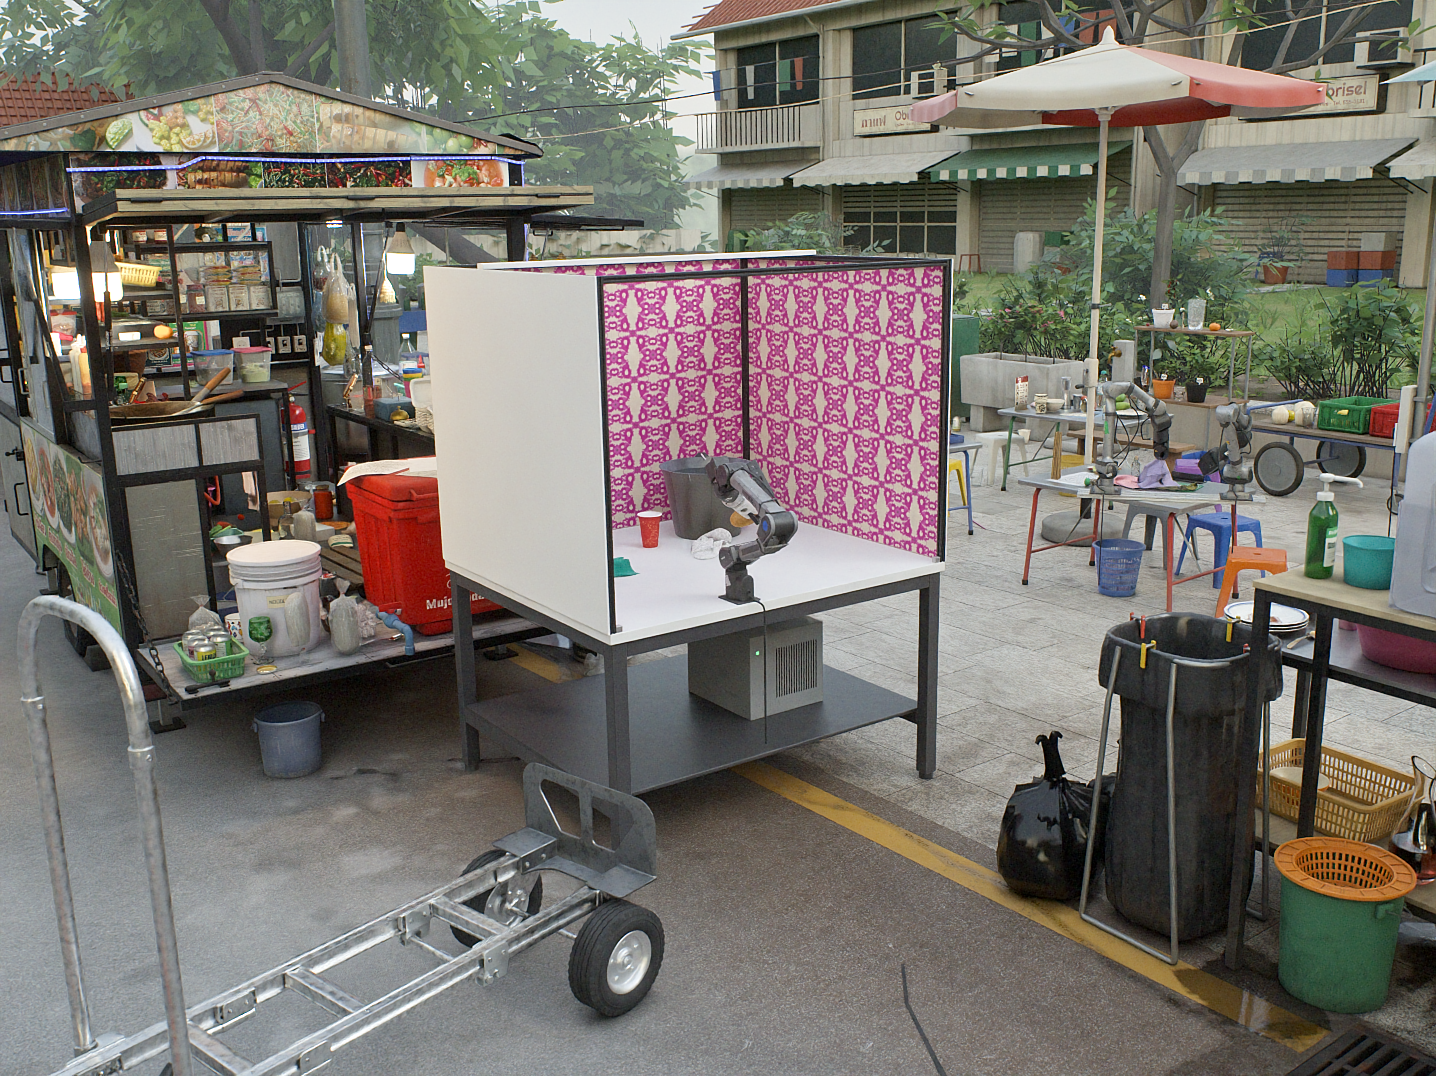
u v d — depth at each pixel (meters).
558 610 3.803
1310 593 2.981
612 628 3.601
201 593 4.876
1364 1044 3.011
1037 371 10.441
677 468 4.750
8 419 6.290
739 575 3.863
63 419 5.274
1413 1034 3.042
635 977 3.187
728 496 3.876
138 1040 2.633
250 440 4.869
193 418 4.897
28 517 6.177
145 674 4.769
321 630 4.907
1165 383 9.461
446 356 4.152
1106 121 7.030
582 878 3.315
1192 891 3.323
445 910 3.113
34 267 5.119
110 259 4.578
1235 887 3.261
